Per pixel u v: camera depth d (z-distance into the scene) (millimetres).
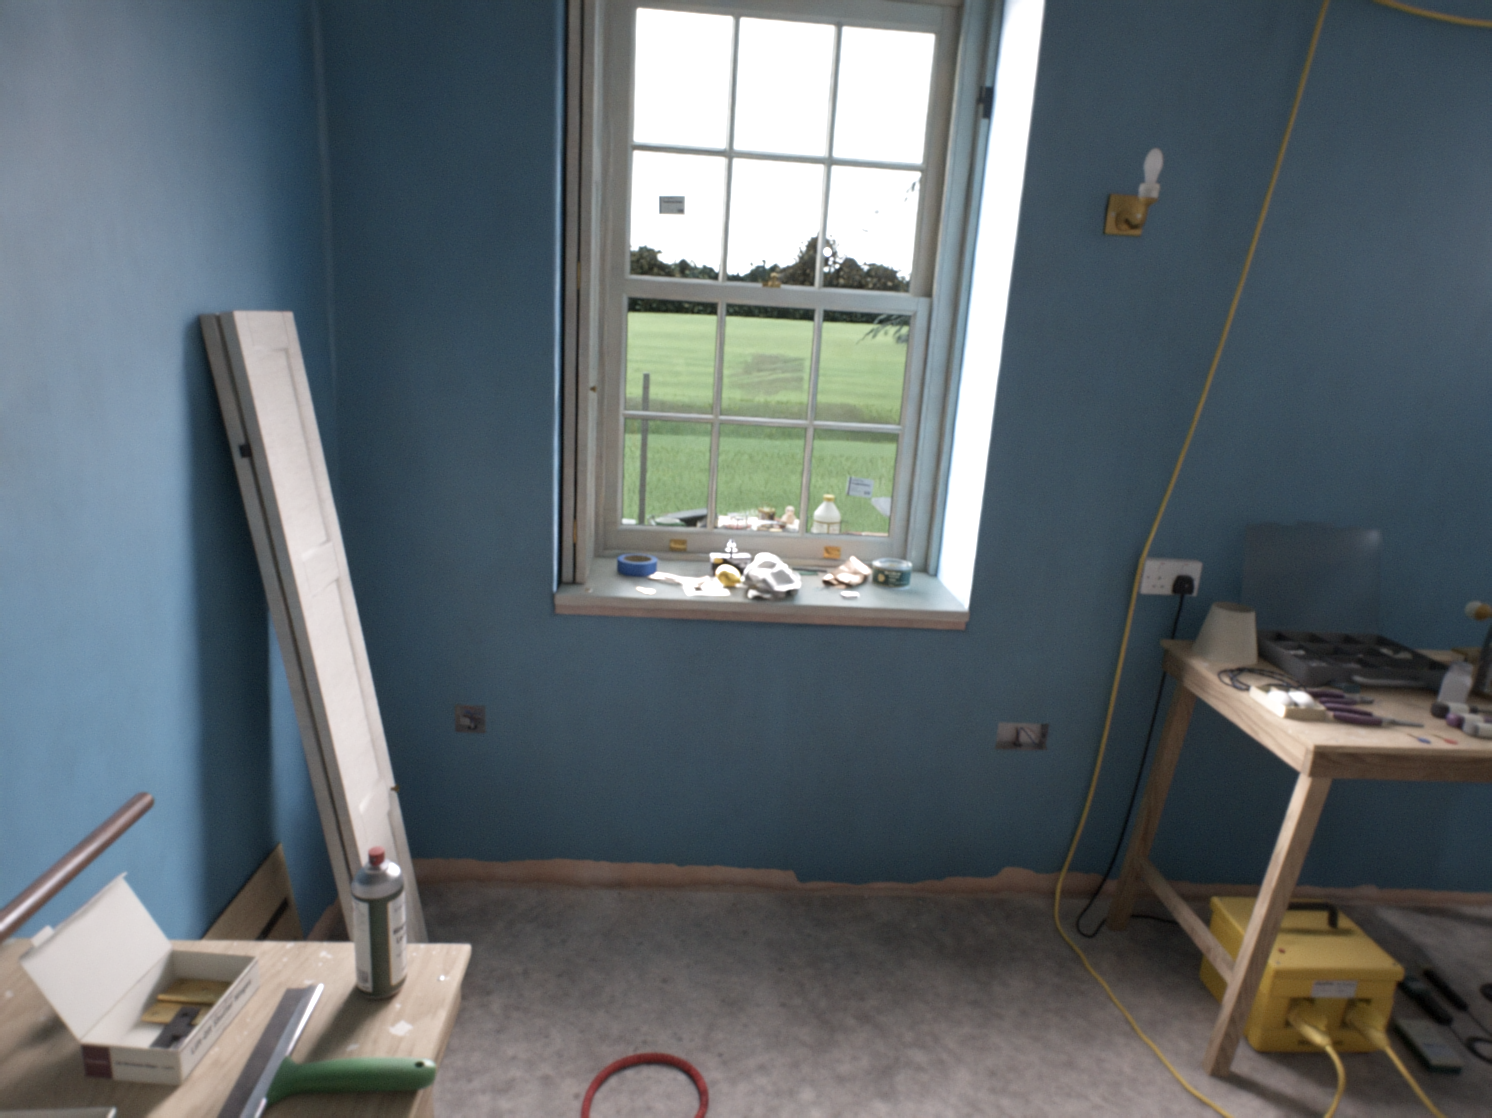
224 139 1601
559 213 2086
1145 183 2014
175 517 1499
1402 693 2063
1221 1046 1980
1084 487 2302
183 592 1534
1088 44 2045
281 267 1844
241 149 1662
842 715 2421
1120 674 2437
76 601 1263
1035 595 2367
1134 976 2301
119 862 1388
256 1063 897
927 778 2482
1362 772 1795
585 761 2412
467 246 2077
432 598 2278
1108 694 2449
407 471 2196
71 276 1223
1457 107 2123
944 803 2504
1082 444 2273
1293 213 2162
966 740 2460
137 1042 921
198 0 1500
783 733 2424
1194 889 2617
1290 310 2219
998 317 2227
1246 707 1992
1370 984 2030
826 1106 1860
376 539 2233
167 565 1482
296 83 1875
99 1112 791
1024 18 2138
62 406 1217
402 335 2117
